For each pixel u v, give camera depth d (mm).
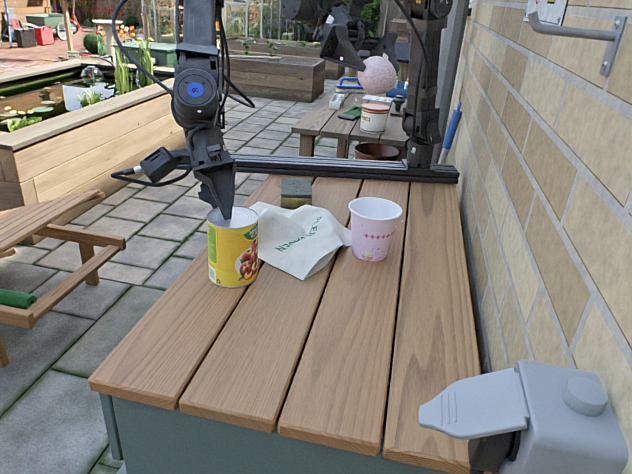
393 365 597
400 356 609
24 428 1506
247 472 567
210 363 576
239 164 1142
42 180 2498
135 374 551
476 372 592
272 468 554
